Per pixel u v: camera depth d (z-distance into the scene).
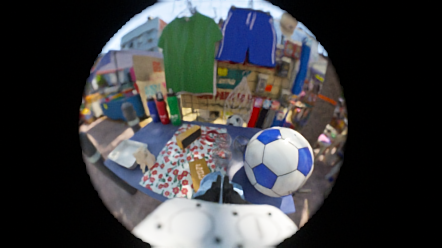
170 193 0.232
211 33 0.452
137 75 1.556
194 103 0.976
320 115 0.741
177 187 0.254
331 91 0.517
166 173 0.293
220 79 0.802
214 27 0.423
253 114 0.848
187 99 0.975
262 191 0.175
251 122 0.904
